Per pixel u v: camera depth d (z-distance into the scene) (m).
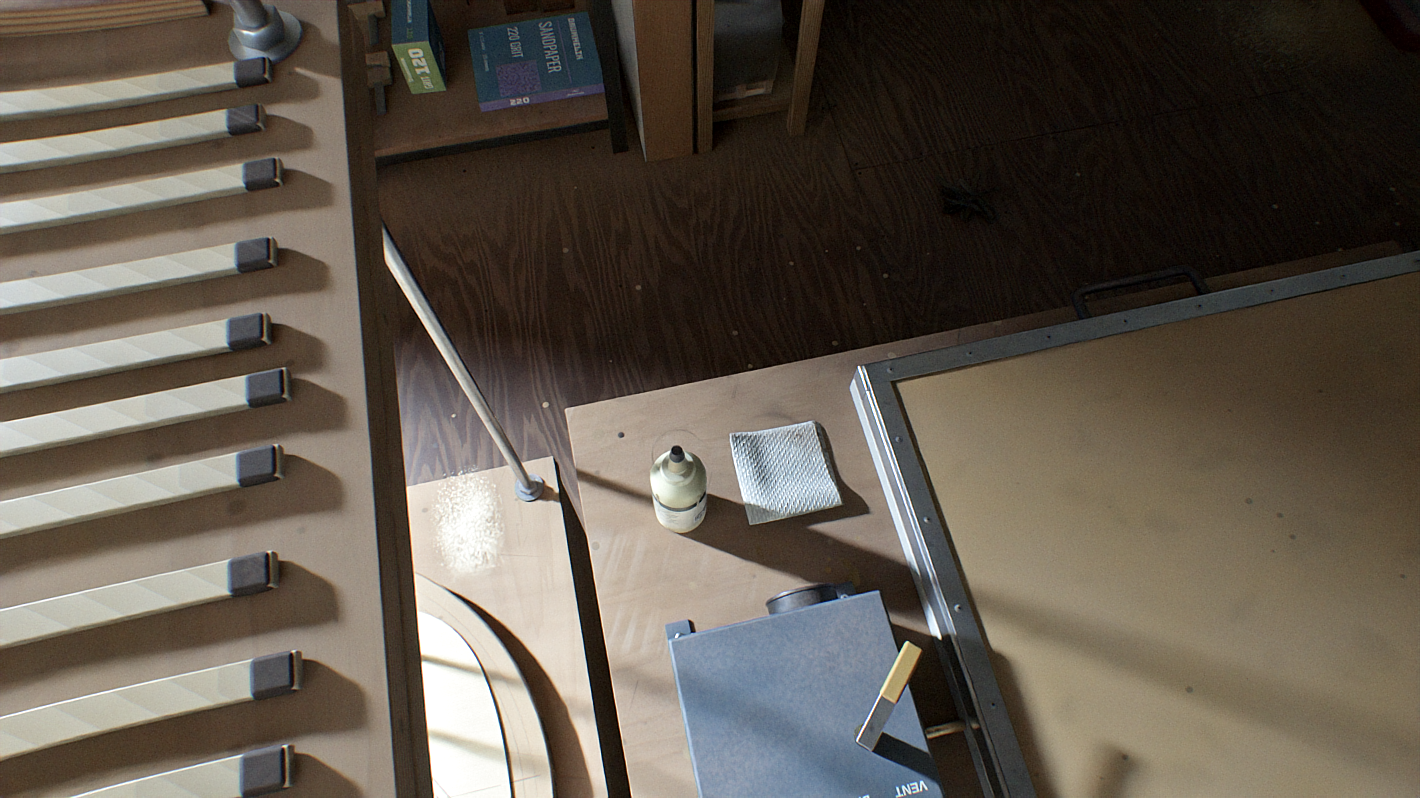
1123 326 0.923
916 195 2.109
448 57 2.091
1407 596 0.812
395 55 2.092
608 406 0.946
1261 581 0.816
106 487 0.317
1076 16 2.360
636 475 0.913
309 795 0.280
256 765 0.278
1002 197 2.108
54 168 0.382
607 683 1.165
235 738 0.287
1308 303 0.941
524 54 2.063
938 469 0.858
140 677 0.295
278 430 0.332
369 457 0.328
